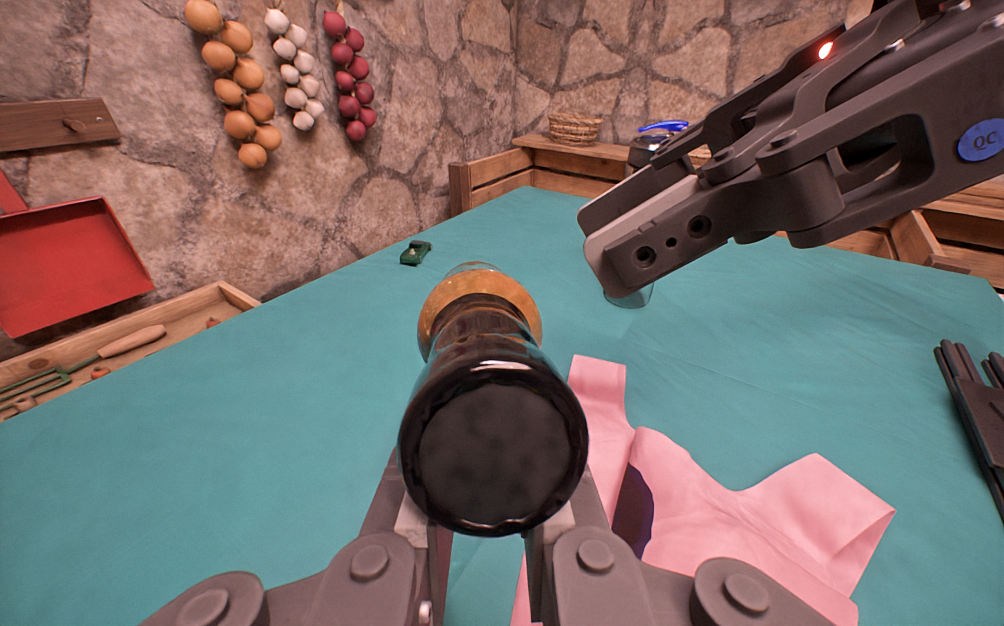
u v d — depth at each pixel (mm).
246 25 877
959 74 68
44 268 715
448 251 708
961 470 350
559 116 1623
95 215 754
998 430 355
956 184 75
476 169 1466
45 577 269
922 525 308
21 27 635
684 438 374
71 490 321
